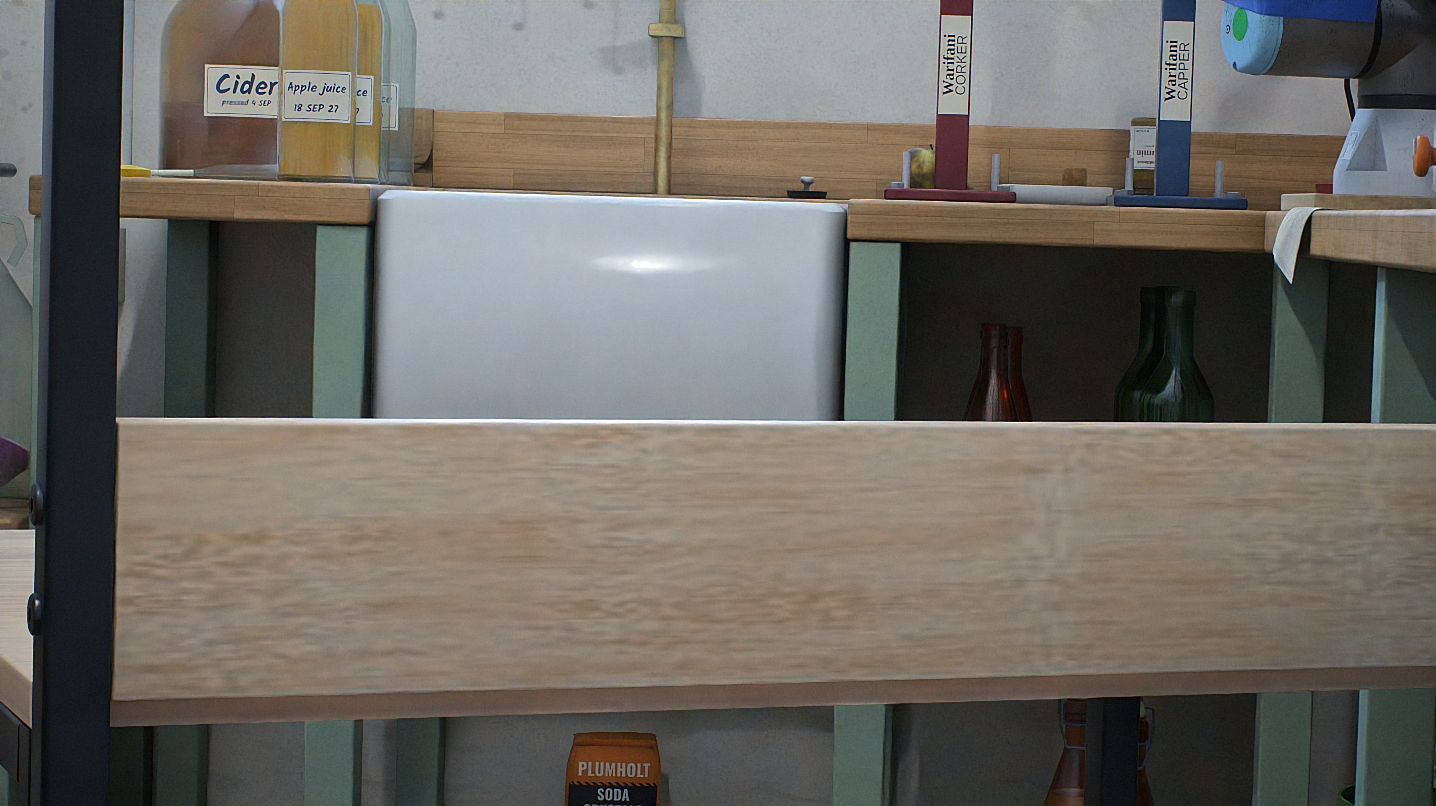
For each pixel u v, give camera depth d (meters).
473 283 3.216
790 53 3.797
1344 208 2.986
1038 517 1.072
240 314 3.859
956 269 3.797
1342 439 1.112
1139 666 1.089
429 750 3.812
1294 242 2.780
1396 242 2.215
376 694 1.012
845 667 1.050
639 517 1.021
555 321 3.212
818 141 3.780
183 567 0.970
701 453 1.027
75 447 0.953
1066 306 3.791
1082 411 3.796
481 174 3.810
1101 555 1.081
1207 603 1.097
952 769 3.831
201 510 0.970
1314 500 1.110
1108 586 1.083
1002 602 1.069
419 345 3.223
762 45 3.799
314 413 3.237
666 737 3.852
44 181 0.958
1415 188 3.017
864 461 1.048
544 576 1.011
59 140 0.946
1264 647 1.106
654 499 1.023
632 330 3.207
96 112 0.949
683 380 3.207
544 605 1.012
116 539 0.962
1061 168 3.763
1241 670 1.105
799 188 3.785
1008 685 1.092
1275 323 3.171
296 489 0.981
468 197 3.215
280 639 0.982
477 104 3.826
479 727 3.867
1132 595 1.087
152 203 3.231
